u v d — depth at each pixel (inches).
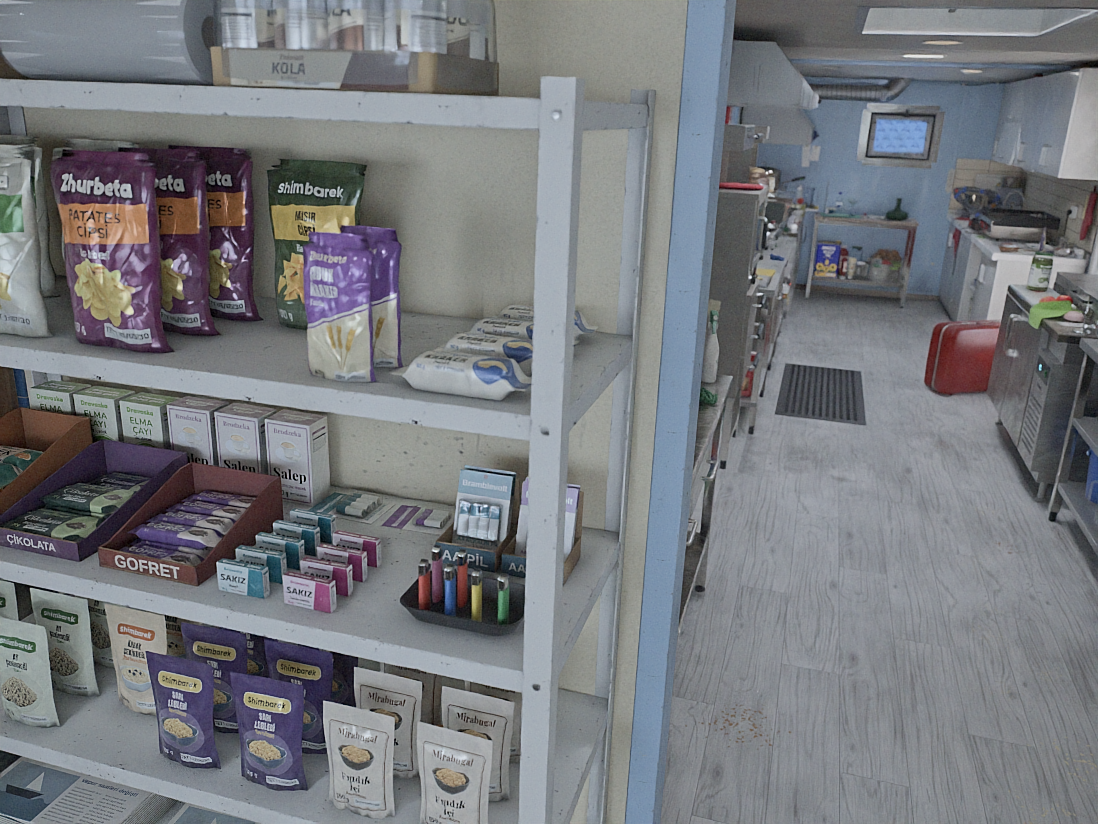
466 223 54.58
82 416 62.97
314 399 41.80
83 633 58.25
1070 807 97.24
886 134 355.61
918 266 366.86
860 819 94.44
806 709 111.64
